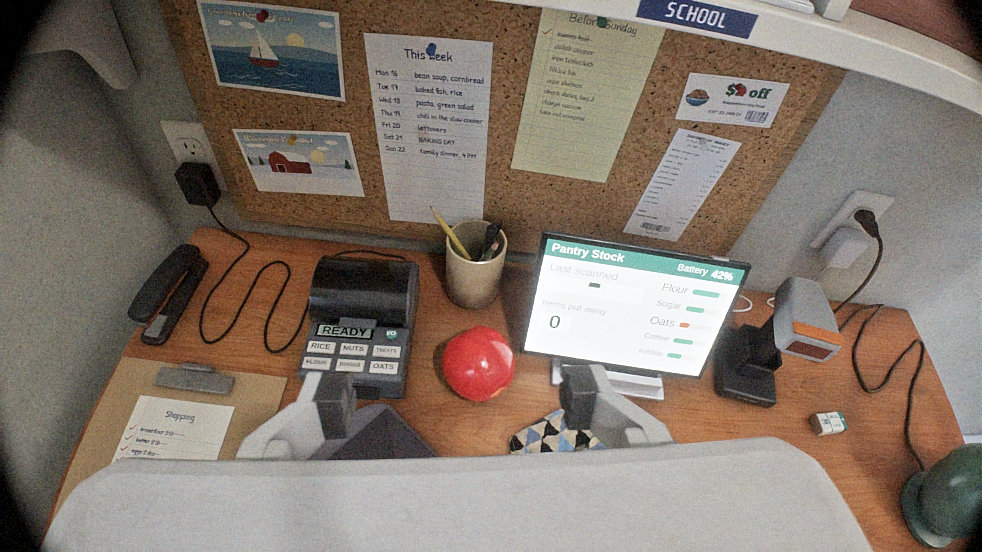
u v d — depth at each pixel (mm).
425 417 558
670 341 579
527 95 491
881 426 611
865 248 606
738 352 615
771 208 613
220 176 619
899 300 748
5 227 401
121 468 107
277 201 634
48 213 463
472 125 523
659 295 548
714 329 566
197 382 538
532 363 620
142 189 625
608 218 624
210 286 638
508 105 502
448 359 536
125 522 95
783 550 97
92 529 91
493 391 531
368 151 561
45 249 464
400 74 479
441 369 600
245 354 581
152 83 513
